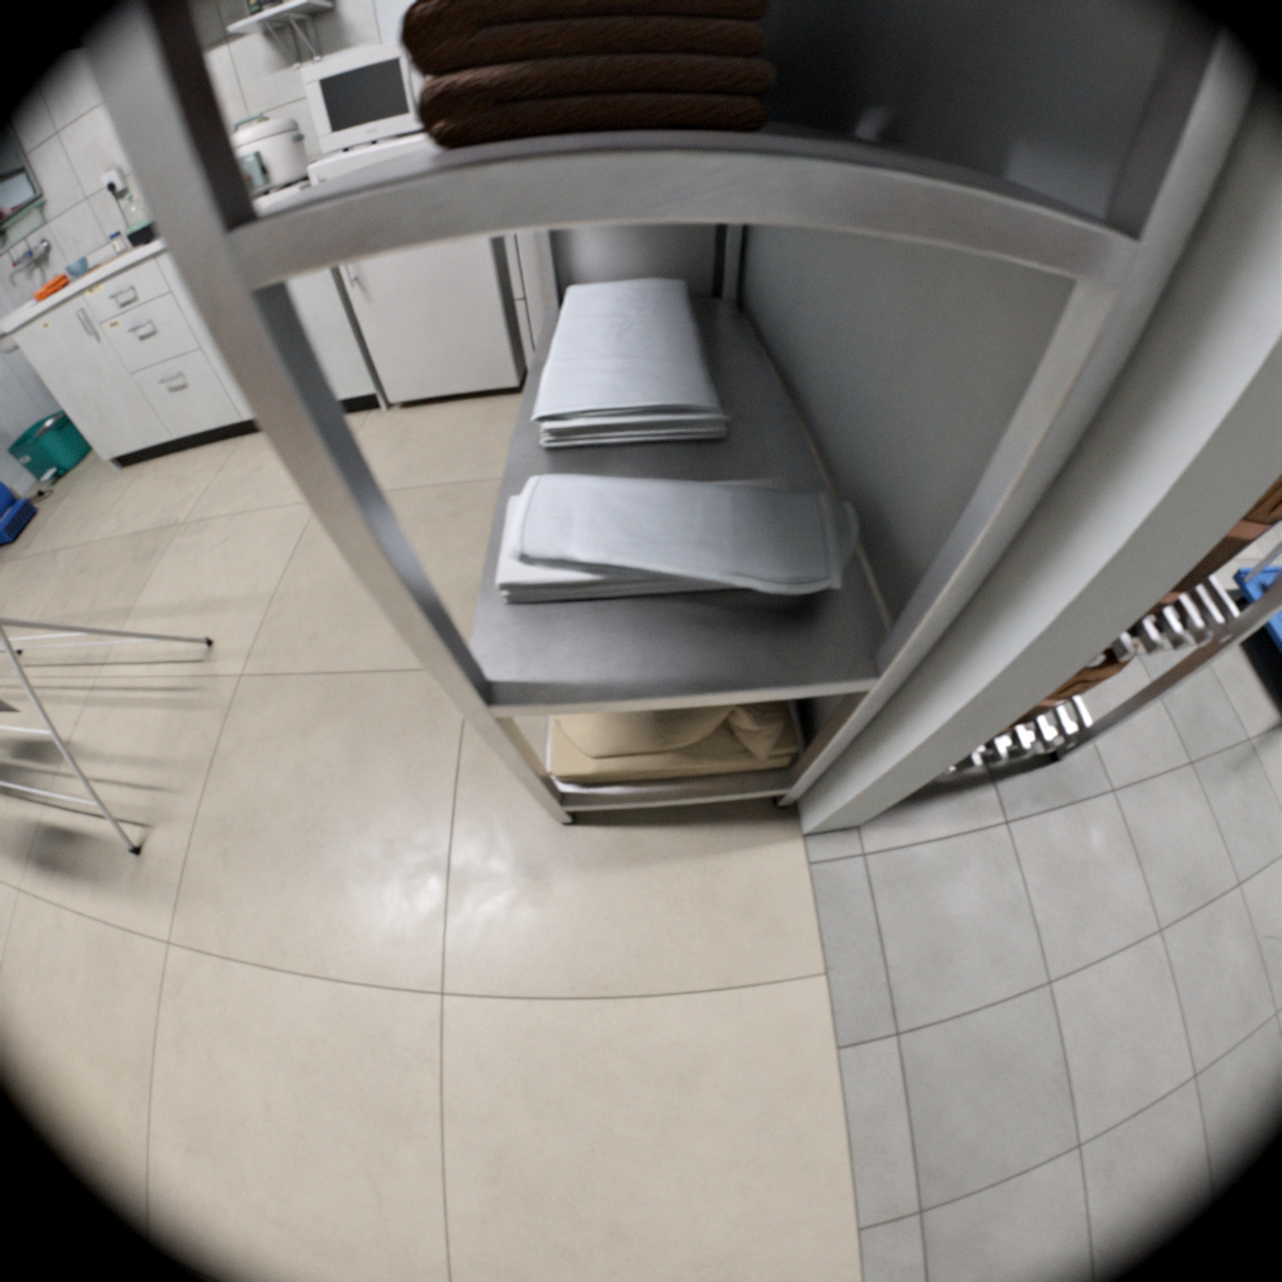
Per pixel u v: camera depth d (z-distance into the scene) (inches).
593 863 29.47
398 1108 19.63
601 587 17.83
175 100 2.80
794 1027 23.27
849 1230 15.45
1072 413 7.50
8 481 55.97
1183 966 21.39
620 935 26.82
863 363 18.36
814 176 4.75
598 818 31.24
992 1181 15.91
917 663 15.38
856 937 26.26
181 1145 15.00
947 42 8.28
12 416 54.85
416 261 45.64
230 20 27.88
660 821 31.13
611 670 16.57
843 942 26.13
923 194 4.82
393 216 4.71
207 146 3.52
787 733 26.93
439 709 35.80
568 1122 20.05
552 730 27.19
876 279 16.02
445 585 42.99
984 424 11.74
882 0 9.88
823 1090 20.88
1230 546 12.73
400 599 10.74
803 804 30.34
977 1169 16.59
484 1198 16.85
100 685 35.62
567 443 23.67
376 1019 22.77
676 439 24.11
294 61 34.78
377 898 27.37
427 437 57.26
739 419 25.44
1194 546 7.94
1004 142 8.08
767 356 31.67
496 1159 18.40
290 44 33.04
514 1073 21.63
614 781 28.18
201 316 5.00
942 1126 18.65
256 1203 14.01
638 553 16.64
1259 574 37.95
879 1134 18.90
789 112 20.06
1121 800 29.73
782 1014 23.78
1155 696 22.97
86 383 45.46
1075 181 6.65
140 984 20.97
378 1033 22.26
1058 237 5.02
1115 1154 14.94
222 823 29.23
